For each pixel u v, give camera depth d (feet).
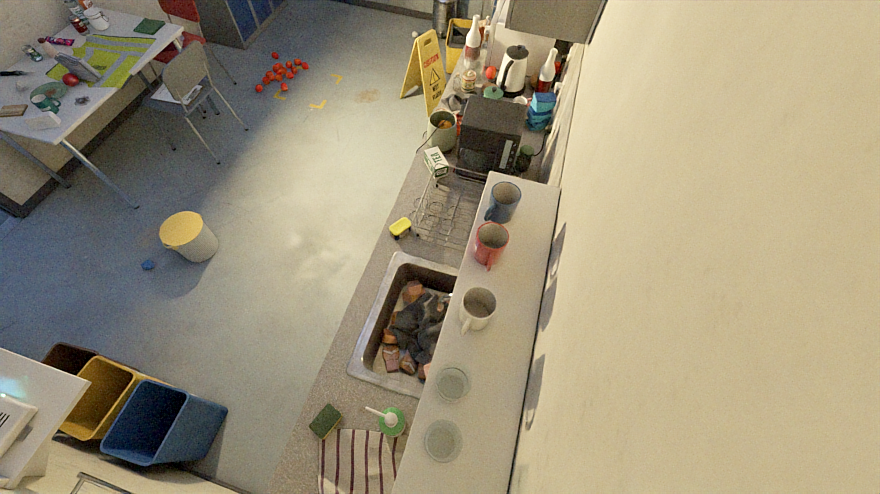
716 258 0.990
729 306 0.891
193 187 9.401
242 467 6.468
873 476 0.517
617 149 2.169
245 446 6.626
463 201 5.676
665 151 1.501
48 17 8.266
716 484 0.780
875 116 0.661
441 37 12.537
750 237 0.886
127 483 4.662
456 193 5.649
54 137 6.909
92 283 8.072
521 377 2.773
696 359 0.955
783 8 1.006
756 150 0.952
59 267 8.238
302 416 4.164
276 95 11.146
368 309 4.796
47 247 8.474
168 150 9.985
